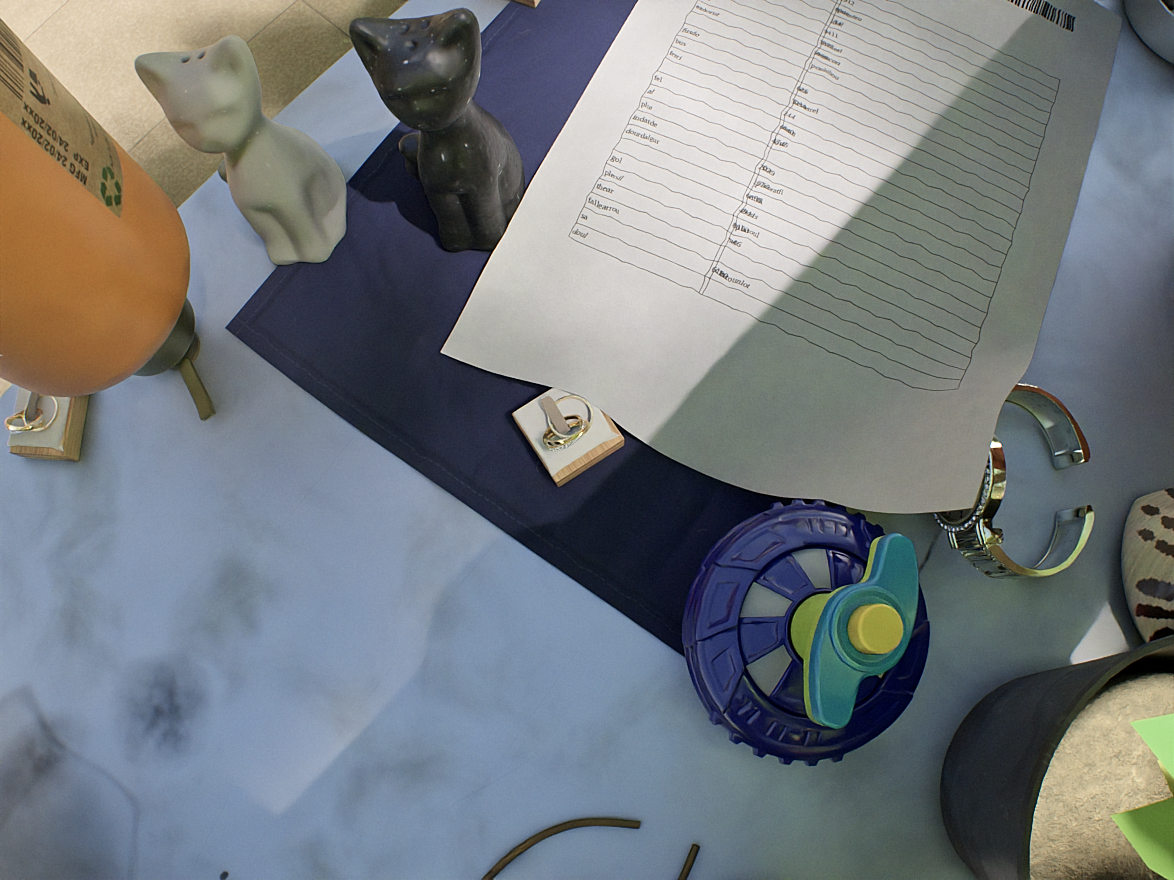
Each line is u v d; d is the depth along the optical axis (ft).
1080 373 1.097
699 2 1.216
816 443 1.066
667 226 1.132
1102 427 1.080
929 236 1.132
